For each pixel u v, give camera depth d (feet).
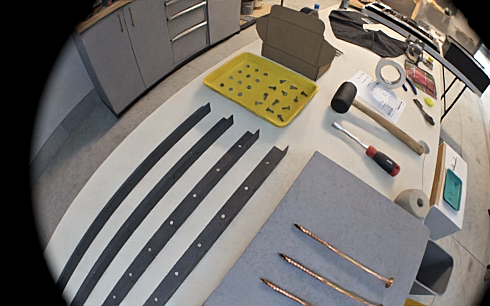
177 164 1.551
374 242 1.139
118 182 1.431
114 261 1.159
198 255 1.185
